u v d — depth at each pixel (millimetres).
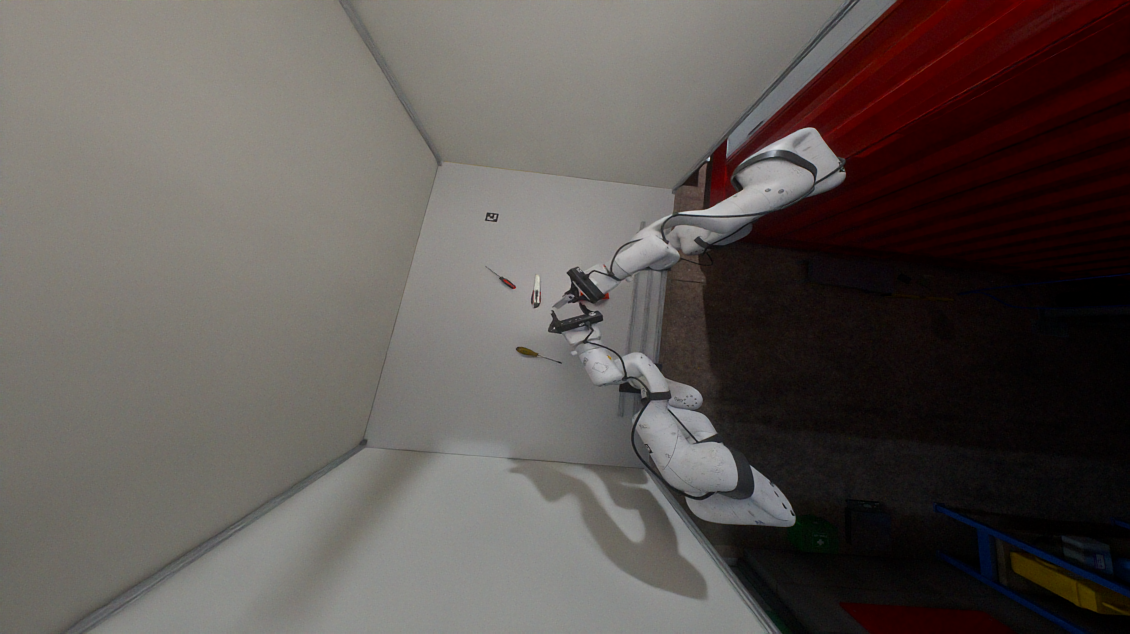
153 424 378
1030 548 1344
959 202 1153
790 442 1683
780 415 1707
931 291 1916
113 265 320
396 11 558
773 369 1755
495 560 502
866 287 1749
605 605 438
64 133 275
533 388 940
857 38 1004
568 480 798
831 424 1716
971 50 699
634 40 569
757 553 1525
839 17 489
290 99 482
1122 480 1765
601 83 673
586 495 732
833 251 1816
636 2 504
